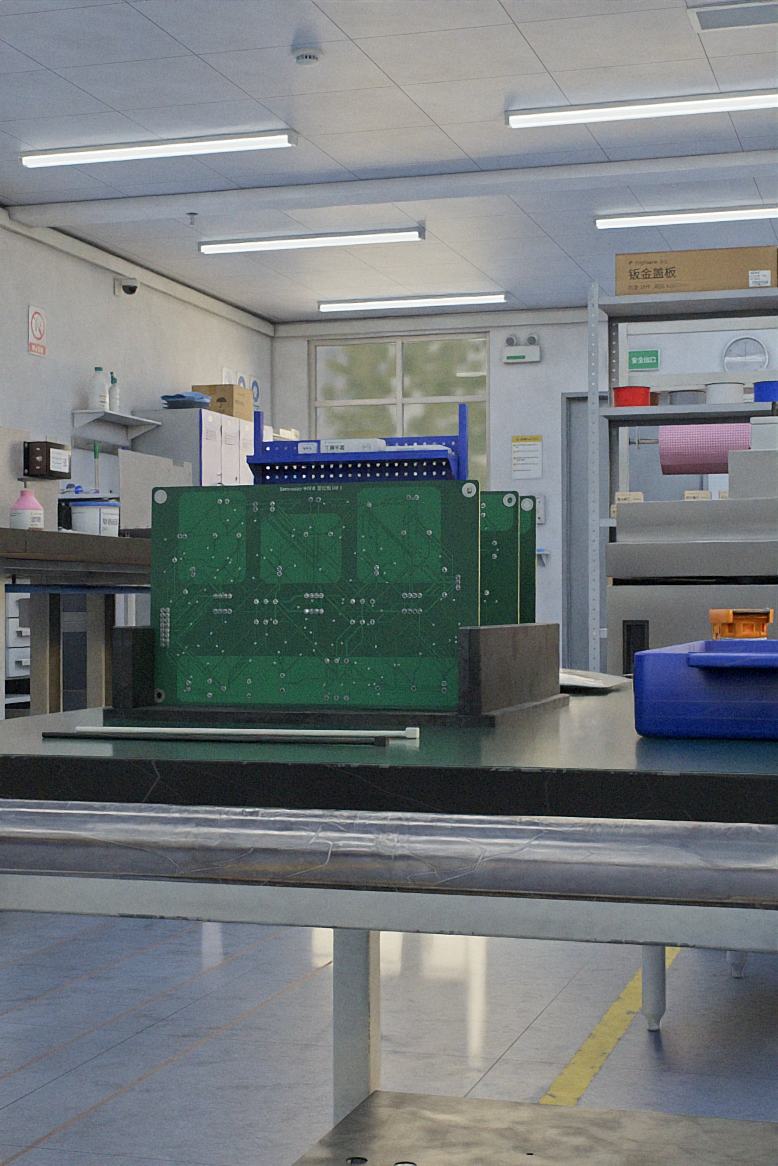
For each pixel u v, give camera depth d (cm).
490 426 1238.5
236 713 85.3
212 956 330.9
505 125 754.7
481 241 997.1
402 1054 258.8
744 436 748.5
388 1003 291.8
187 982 308.3
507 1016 282.4
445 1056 257.6
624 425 734.1
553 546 1224.8
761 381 675.9
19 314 924.7
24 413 929.3
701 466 759.3
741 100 705.5
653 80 690.1
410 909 64.1
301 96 710.8
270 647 87.7
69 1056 258.1
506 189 845.0
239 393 1124.9
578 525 1226.4
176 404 1063.4
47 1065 253.1
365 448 679.7
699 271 686.7
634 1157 115.9
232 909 66.1
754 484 313.1
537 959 327.4
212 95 709.1
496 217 935.1
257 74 681.1
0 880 68.9
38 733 78.4
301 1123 224.6
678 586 257.1
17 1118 227.1
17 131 762.5
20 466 383.8
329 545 87.0
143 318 1073.2
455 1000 293.9
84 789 66.5
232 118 742.8
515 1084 242.6
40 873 58.2
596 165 818.7
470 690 81.9
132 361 1057.8
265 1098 236.0
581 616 1225.2
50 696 523.6
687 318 727.0
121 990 302.1
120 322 1042.1
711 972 315.6
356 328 1263.3
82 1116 228.0
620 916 61.9
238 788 64.8
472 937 349.1
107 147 784.8
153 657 89.3
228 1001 293.5
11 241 916.9
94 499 437.7
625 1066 251.8
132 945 341.8
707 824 52.1
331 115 738.6
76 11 608.1
